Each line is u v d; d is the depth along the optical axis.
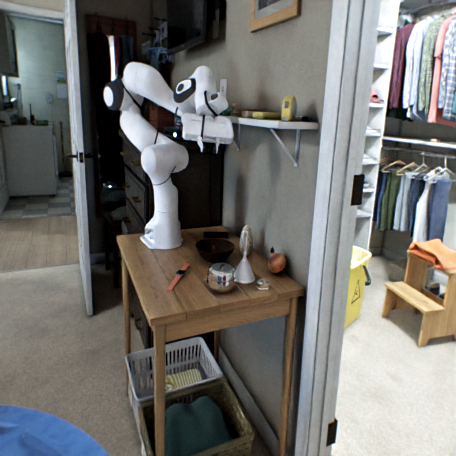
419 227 3.236
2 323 2.579
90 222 3.512
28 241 4.066
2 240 4.054
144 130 1.652
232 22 1.845
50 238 4.188
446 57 2.870
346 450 1.753
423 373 2.313
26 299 2.901
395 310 3.046
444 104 2.996
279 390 1.633
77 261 3.630
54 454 0.526
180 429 1.523
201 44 2.262
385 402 2.061
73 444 0.550
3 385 2.031
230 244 1.636
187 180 1.983
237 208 1.923
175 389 1.704
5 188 5.357
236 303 1.257
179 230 1.740
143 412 1.618
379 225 3.765
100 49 3.139
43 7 4.407
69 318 2.680
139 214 2.112
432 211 3.190
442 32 2.890
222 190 2.098
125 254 1.598
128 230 2.550
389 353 2.488
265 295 1.307
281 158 1.498
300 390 1.448
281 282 1.414
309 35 1.288
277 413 1.663
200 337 2.090
